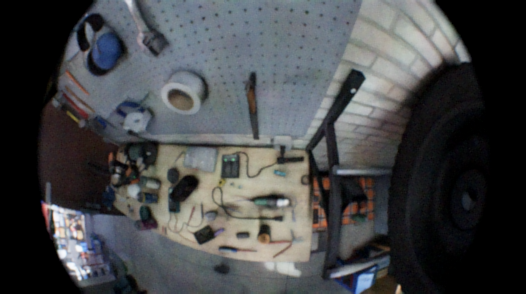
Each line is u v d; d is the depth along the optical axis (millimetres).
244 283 1091
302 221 591
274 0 109
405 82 190
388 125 401
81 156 344
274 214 610
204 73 264
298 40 181
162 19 103
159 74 237
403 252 163
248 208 623
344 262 969
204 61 230
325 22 133
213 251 545
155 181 616
